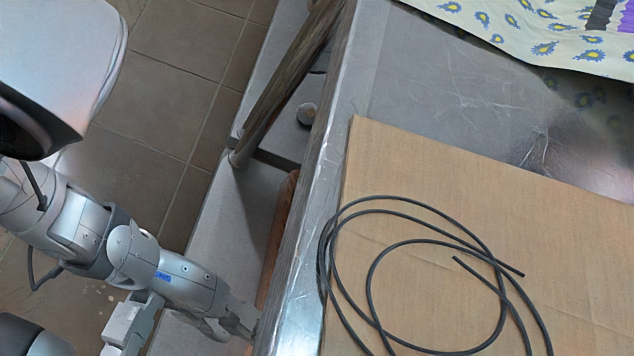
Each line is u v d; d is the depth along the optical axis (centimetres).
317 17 89.7
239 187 120.2
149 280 46.7
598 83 46.6
